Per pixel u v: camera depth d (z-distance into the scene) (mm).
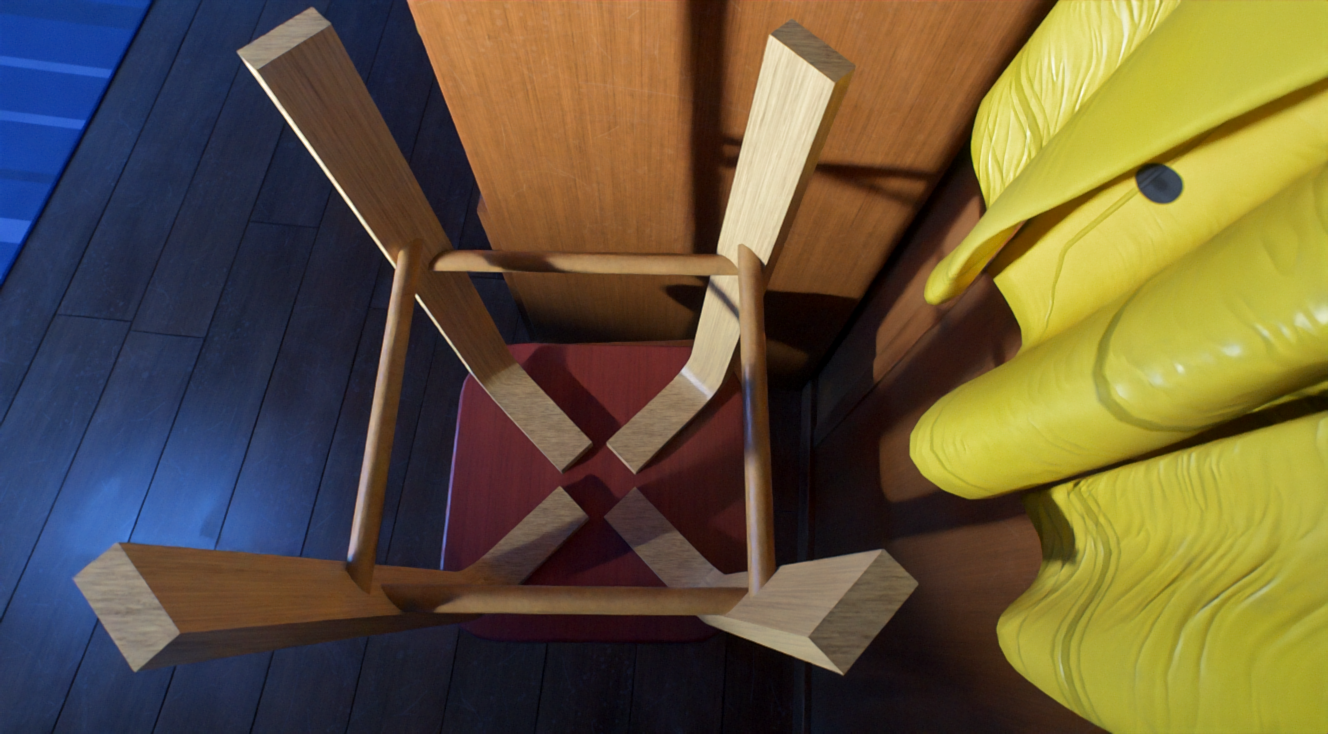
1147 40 183
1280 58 132
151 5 1489
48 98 1387
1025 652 253
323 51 326
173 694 1011
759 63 518
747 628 357
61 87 1398
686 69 531
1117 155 173
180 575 249
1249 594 172
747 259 463
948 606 555
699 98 559
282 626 284
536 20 500
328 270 1269
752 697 1029
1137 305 199
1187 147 222
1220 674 174
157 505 1108
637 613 414
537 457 682
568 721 1011
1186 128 151
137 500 1110
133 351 1202
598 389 709
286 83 324
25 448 1136
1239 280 165
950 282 296
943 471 275
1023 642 254
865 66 511
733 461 686
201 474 1127
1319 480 156
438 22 510
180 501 1111
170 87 1412
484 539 652
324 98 343
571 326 1030
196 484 1121
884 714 675
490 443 685
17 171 1323
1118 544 232
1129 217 253
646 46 513
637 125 597
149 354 1200
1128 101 176
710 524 663
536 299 953
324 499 1118
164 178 1332
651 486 674
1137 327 190
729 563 650
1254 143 206
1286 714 159
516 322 1241
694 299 906
